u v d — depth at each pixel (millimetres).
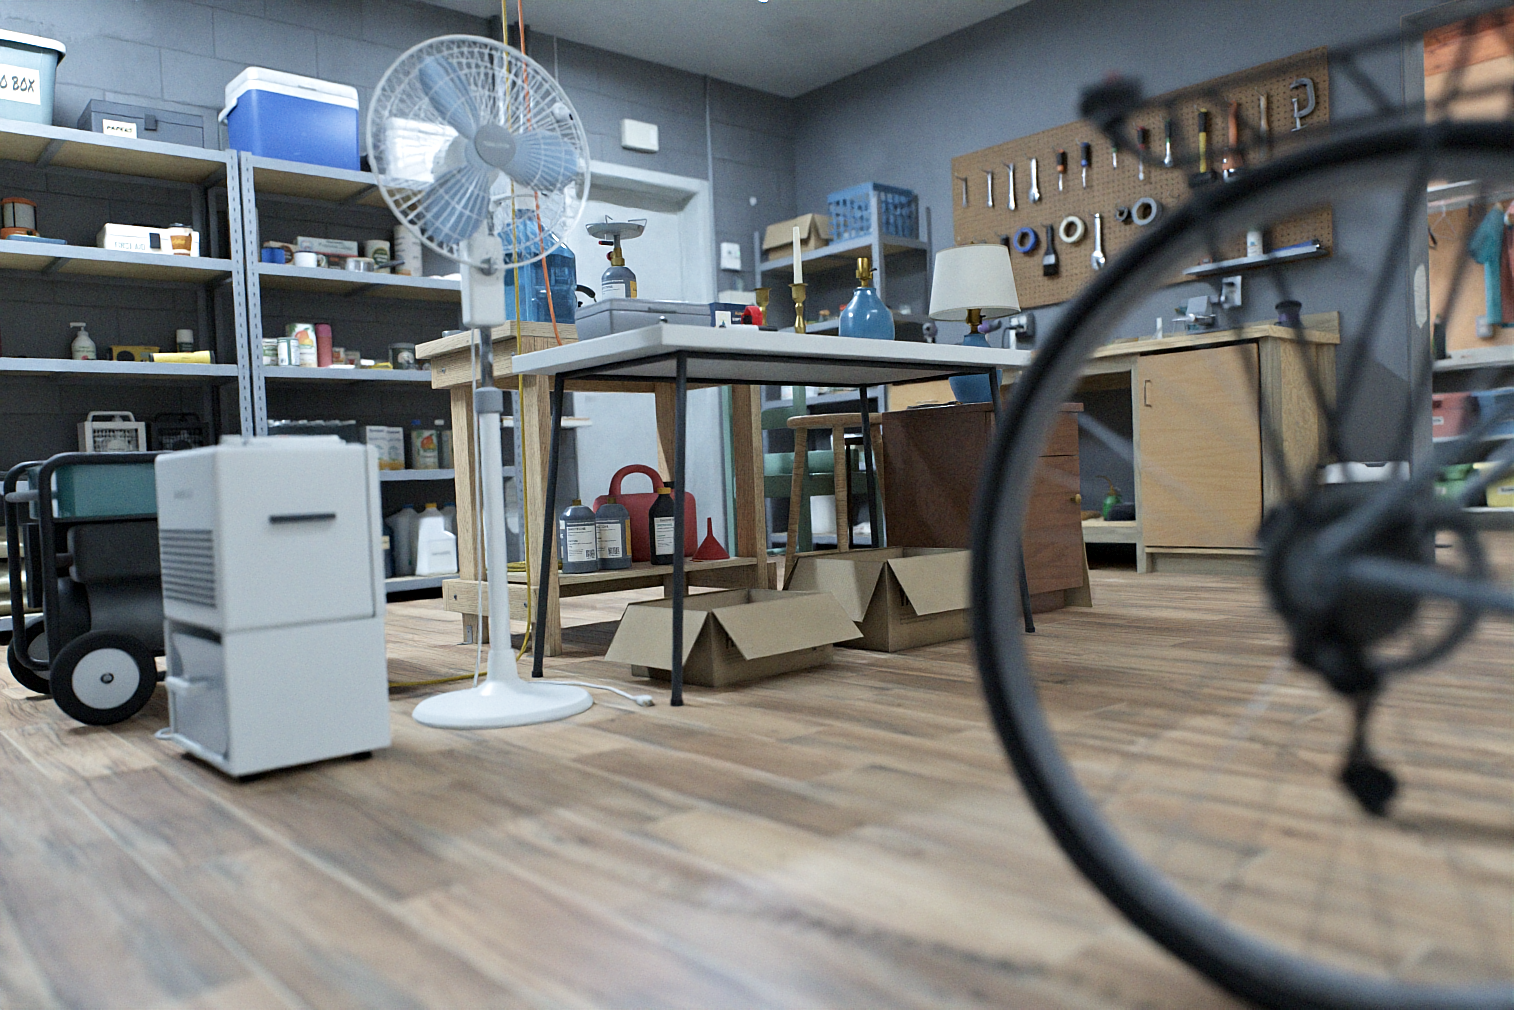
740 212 6281
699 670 2390
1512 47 797
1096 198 5079
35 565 2502
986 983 954
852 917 1110
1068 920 1079
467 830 1447
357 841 1420
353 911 1181
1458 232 6387
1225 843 1276
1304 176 889
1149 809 1413
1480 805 1370
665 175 5919
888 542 3392
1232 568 4184
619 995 961
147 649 2279
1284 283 975
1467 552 847
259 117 4206
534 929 1113
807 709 2111
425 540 4617
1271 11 4477
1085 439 5221
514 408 4827
